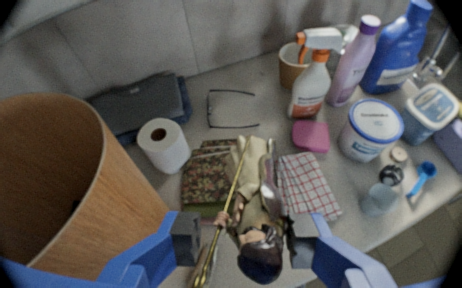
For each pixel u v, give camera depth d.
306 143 0.529
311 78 0.473
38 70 0.515
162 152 0.457
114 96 0.622
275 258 0.071
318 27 0.729
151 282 0.079
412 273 1.080
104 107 0.594
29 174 0.334
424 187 0.464
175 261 0.089
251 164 0.147
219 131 0.595
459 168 0.463
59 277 0.055
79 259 0.180
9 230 0.292
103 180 0.198
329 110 0.602
